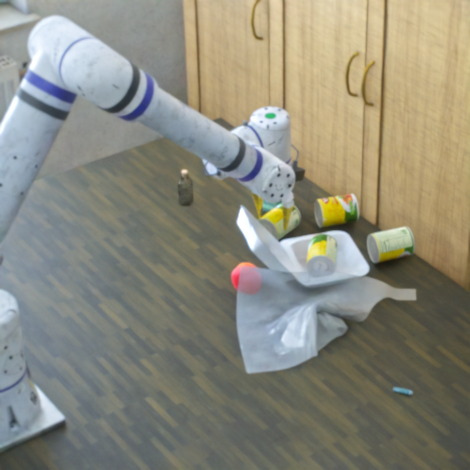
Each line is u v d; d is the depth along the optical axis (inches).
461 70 135.98
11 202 120.60
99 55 114.96
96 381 127.62
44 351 131.19
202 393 126.31
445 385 127.45
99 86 114.67
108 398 125.67
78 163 195.66
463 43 134.37
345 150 156.89
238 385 127.27
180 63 198.74
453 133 140.31
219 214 150.89
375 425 122.88
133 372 128.71
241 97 171.20
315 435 121.76
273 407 124.78
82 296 138.41
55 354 130.83
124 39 190.85
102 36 188.40
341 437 121.56
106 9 186.82
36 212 150.99
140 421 123.13
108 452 119.82
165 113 120.46
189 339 132.82
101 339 132.74
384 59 145.32
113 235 147.40
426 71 140.40
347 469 118.26
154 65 196.04
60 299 137.98
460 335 133.59
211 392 126.44
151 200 153.13
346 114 154.31
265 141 136.64
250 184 131.96
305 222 149.69
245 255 144.48
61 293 138.81
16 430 120.37
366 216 157.53
